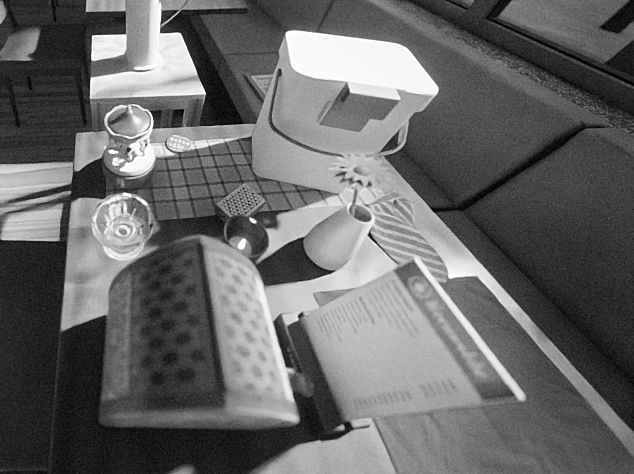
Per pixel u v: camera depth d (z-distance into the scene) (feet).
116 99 2.606
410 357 0.963
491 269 2.571
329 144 1.731
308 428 1.189
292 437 1.170
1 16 5.194
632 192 2.058
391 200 1.904
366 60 1.587
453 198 3.070
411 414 1.220
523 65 3.070
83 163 2.156
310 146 1.777
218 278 0.865
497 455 1.141
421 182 3.232
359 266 1.653
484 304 1.520
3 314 2.278
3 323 2.235
